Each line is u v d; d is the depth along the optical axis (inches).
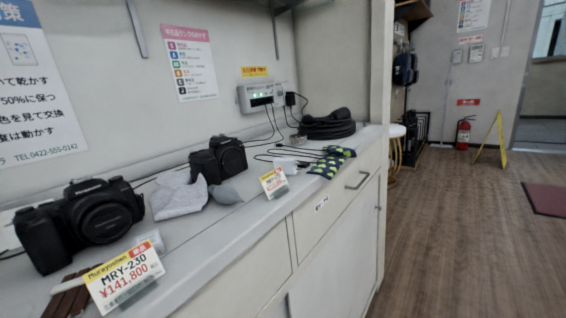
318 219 21.63
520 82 104.40
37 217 10.89
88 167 20.50
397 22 101.63
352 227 31.07
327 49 39.22
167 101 25.38
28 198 17.47
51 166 18.61
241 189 18.52
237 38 32.08
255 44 34.90
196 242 12.62
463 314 41.71
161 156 25.07
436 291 46.48
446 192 82.06
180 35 25.69
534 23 96.53
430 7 114.91
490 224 63.80
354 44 36.37
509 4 98.70
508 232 60.19
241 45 32.78
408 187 88.26
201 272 10.91
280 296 17.78
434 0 113.18
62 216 12.15
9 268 12.11
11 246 13.69
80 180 12.97
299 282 20.79
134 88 22.70
